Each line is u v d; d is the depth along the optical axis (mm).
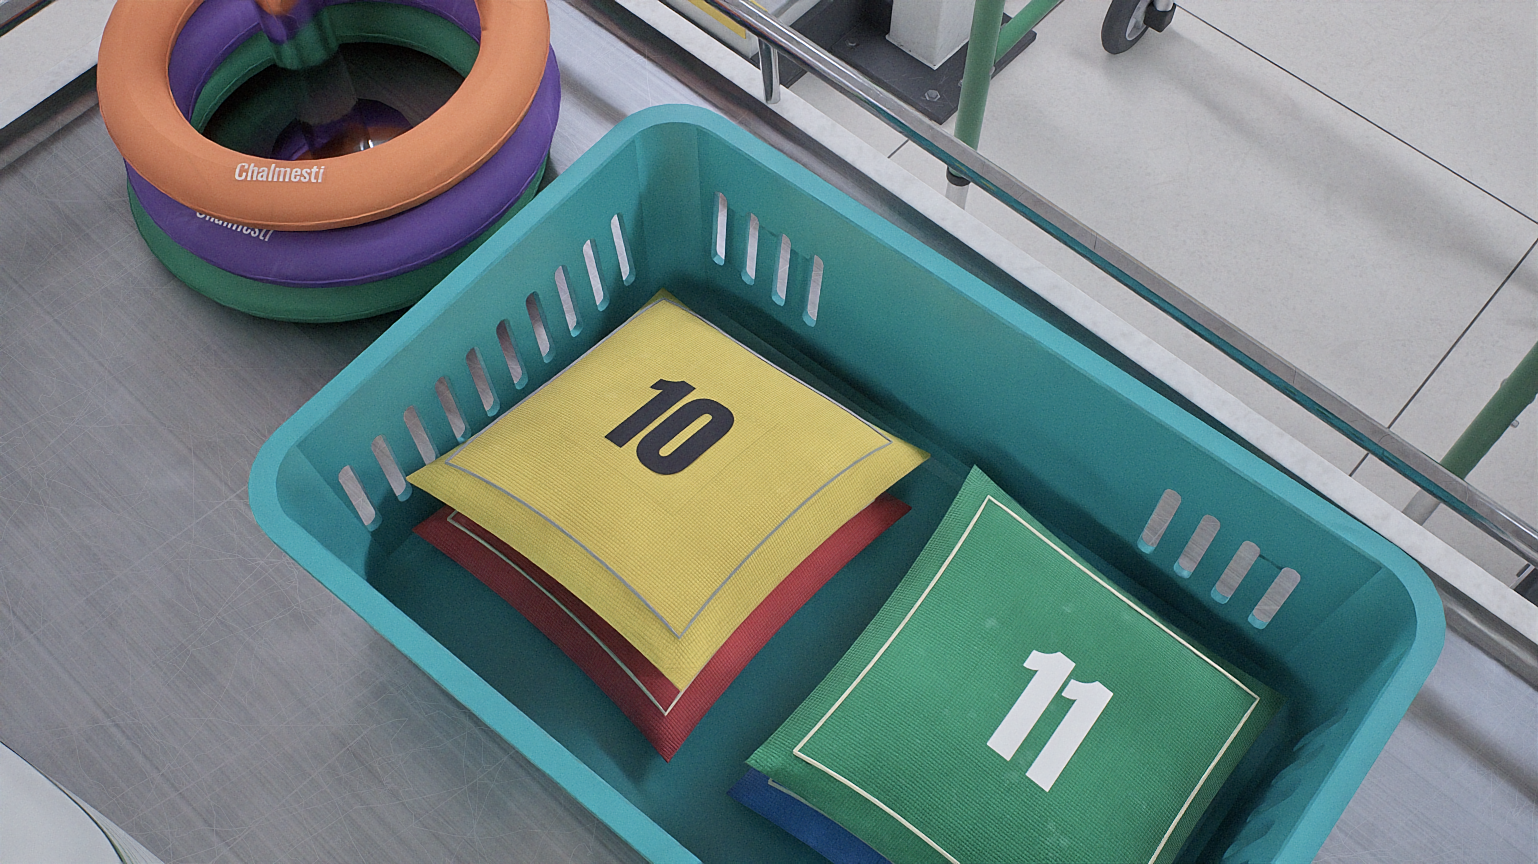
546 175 610
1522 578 1343
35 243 593
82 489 540
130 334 572
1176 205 1683
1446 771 493
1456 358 1587
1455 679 508
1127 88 1766
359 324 575
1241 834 450
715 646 448
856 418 497
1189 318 509
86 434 551
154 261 589
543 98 570
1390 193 1693
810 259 517
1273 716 465
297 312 560
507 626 512
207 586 522
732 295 564
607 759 490
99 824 392
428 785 489
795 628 513
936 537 471
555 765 400
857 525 511
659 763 490
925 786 427
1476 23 1821
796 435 482
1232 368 1580
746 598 457
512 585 500
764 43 579
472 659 507
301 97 562
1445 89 1769
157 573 524
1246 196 1690
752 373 503
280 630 514
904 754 429
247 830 481
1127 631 453
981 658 441
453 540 510
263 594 521
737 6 575
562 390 496
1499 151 1724
